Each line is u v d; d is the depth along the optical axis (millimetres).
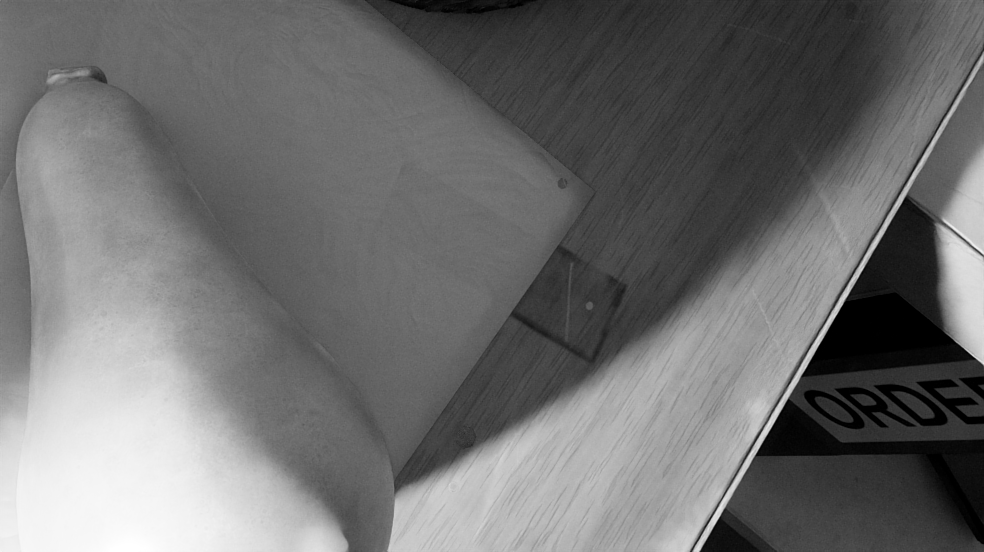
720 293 286
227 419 192
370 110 281
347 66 283
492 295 275
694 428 276
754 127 301
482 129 286
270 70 279
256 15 282
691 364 280
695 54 303
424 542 257
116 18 275
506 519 262
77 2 274
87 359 206
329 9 286
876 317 545
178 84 274
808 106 305
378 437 208
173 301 209
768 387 282
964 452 541
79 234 223
